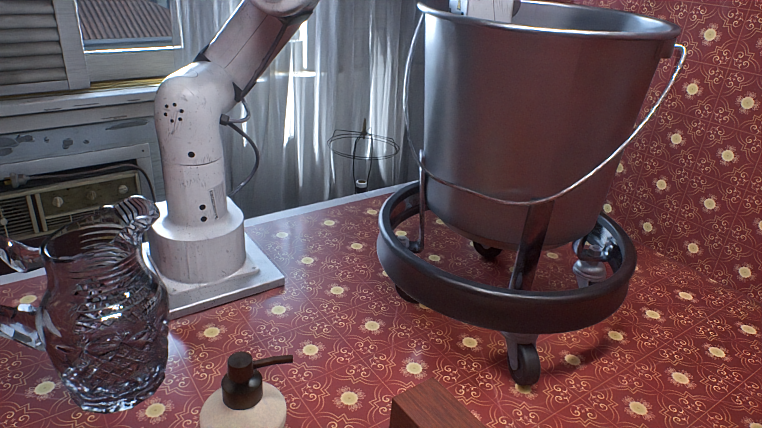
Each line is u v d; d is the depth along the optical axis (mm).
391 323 735
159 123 674
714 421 617
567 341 726
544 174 578
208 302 731
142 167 1888
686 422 613
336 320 732
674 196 914
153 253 779
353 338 702
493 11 552
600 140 569
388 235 692
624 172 981
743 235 838
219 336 688
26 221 1762
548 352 703
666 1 860
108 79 1810
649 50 535
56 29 1612
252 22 735
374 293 793
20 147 1653
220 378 625
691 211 896
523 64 523
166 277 756
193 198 715
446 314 629
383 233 700
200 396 599
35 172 1694
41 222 1697
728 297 847
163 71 1905
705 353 723
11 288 747
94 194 1761
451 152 616
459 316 621
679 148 891
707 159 858
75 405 577
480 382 647
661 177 926
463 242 946
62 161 1728
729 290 865
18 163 1656
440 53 586
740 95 801
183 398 595
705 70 833
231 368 403
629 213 990
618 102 551
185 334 688
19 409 568
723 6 795
